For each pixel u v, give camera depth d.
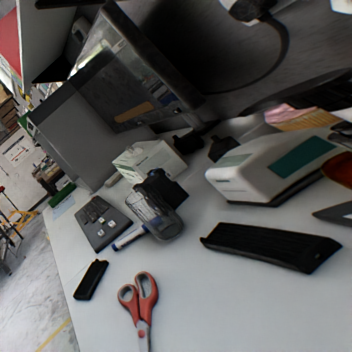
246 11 0.554
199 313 0.390
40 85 2.428
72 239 0.923
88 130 1.200
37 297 2.977
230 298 0.383
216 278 0.413
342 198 0.435
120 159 0.918
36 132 1.522
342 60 0.616
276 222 0.438
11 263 4.851
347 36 0.591
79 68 0.994
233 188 0.487
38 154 7.809
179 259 0.484
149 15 0.816
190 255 0.475
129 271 0.553
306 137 0.486
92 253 0.732
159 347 0.390
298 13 0.596
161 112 0.757
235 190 0.487
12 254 5.330
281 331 0.341
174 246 0.520
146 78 0.697
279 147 0.479
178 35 0.784
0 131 11.784
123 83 0.809
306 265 0.371
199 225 0.522
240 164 0.473
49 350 2.127
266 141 0.501
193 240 0.500
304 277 0.369
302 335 0.334
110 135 1.197
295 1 0.588
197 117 0.894
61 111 1.206
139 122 0.910
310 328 0.336
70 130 1.201
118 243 0.643
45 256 3.845
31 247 4.743
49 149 1.685
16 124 8.225
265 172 0.469
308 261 0.373
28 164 7.804
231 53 0.709
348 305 0.342
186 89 0.642
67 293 0.658
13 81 3.572
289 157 0.475
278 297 0.362
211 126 0.867
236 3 0.556
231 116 0.852
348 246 0.382
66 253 0.861
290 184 0.470
